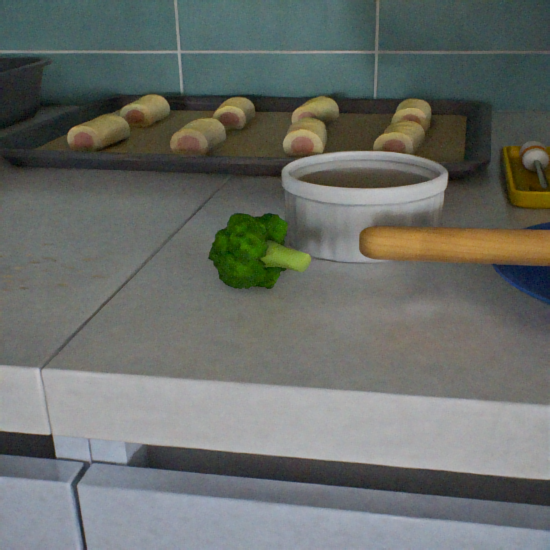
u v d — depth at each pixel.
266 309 0.396
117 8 0.874
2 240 0.499
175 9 0.863
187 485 0.380
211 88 0.891
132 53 0.891
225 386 0.330
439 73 0.841
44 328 0.381
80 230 0.514
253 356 0.350
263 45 0.862
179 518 0.380
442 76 0.842
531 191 0.531
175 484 0.381
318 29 0.845
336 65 0.857
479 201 0.555
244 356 0.350
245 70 0.876
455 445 0.322
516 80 0.830
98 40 0.892
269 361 0.346
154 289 0.422
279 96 0.881
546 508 0.360
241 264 0.395
